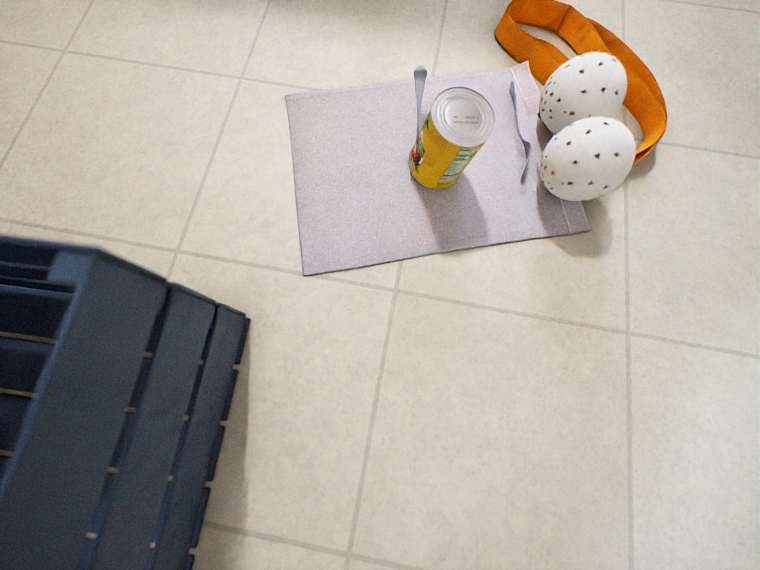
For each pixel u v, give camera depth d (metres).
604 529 0.355
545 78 0.505
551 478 0.368
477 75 0.511
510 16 0.527
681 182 0.467
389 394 0.391
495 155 0.468
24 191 0.462
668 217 0.452
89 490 0.199
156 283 0.234
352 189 0.454
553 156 0.392
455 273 0.431
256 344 0.406
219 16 0.548
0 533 0.152
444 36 0.538
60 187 0.463
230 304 0.419
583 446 0.376
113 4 0.555
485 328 0.412
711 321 0.414
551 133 0.477
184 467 0.303
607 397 0.390
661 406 0.388
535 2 0.520
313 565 0.346
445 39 0.536
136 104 0.501
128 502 0.235
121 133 0.487
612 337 0.409
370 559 0.347
